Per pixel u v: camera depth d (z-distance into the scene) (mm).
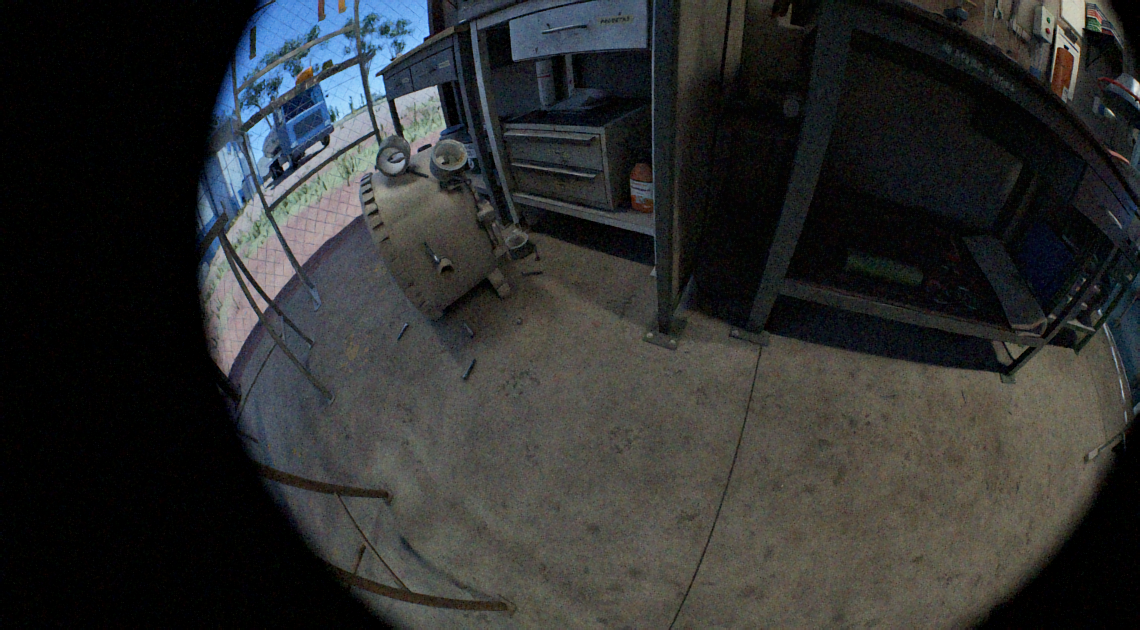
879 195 1098
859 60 816
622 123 860
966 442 450
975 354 688
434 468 395
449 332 730
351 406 403
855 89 889
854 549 318
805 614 202
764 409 642
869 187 1097
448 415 524
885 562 261
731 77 866
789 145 1065
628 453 545
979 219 929
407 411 486
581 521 400
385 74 855
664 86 398
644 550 363
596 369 714
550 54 627
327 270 804
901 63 712
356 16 502
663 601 262
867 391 657
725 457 546
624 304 898
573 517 404
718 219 1292
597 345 774
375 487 259
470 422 529
